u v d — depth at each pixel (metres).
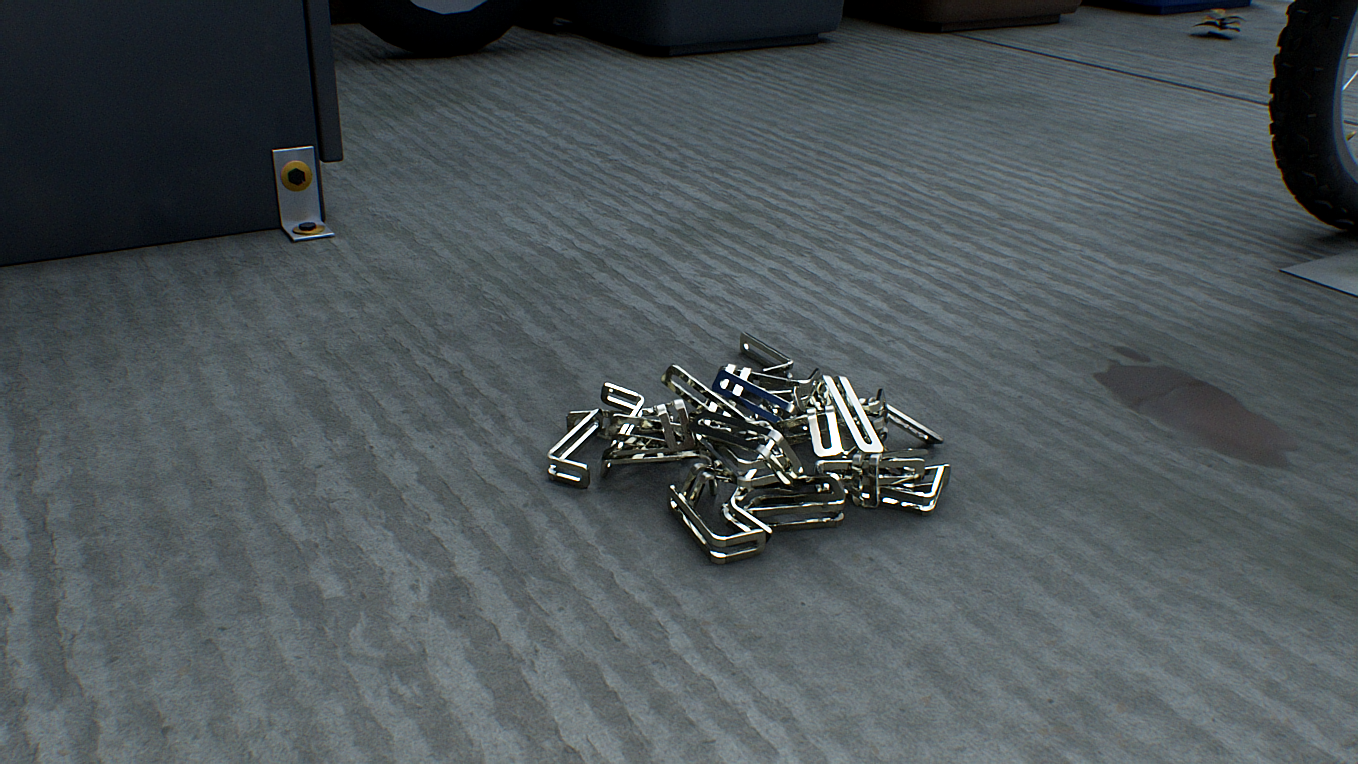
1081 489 0.672
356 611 0.555
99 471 0.666
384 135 1.362
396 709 0.495
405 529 0.619
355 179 1.199
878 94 1.626
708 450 0.639
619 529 0.624
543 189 1.182
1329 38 0.937
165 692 0.502
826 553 0.608
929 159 1.319
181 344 0.824
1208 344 0.864
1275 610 0.572
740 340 0.829
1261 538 0.630
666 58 1.831
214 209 1.018
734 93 1.611
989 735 0.489
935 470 0.662
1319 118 0.977
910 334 0.869
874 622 0.556
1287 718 0.503
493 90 1.594
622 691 0.509
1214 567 0.604
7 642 0.529
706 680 0.516
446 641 0.537
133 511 0.629
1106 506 0.656
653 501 0.650
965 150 1.359
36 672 0.511
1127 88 1.700
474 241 1.035
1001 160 1.322
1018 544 0.619
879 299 0.931
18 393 0.751
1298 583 0.593
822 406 0.686
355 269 0.965
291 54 1.003
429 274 0.959
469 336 0.848
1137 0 2.366
